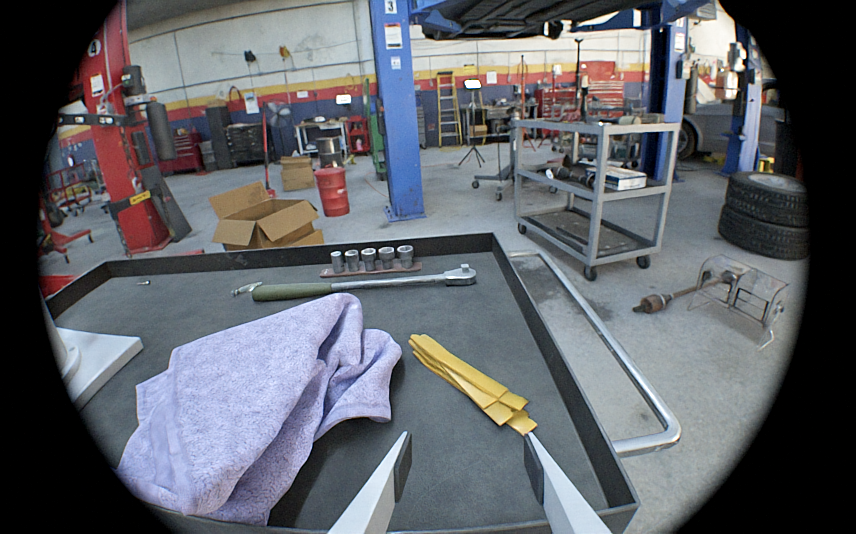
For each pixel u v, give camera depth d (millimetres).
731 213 2162
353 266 505
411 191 3259
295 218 2309
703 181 3819
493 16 3622
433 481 214
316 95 8166
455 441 242
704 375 1173
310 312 298
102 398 285
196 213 4221
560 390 276
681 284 1789
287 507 200
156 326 409
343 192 3494
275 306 442
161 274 566
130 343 349
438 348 318
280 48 7489
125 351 339
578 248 1977
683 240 2320
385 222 3227
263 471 199
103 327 409
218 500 148
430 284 466
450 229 2908
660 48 3599
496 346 338
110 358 323
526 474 213
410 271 507
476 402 263
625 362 274
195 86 7906
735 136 3696
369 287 455
